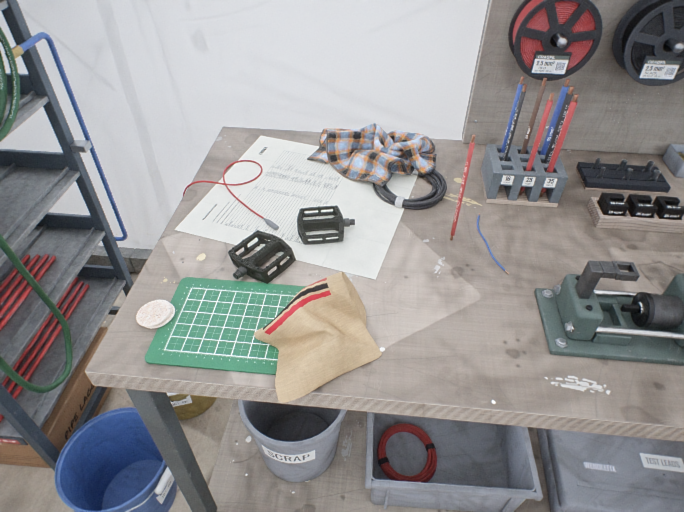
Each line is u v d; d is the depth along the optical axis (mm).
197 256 885
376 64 1455
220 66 1509
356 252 895
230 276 849
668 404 676
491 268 869
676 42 877
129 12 1423
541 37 918
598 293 773
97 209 1465
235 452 1335
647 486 1171
